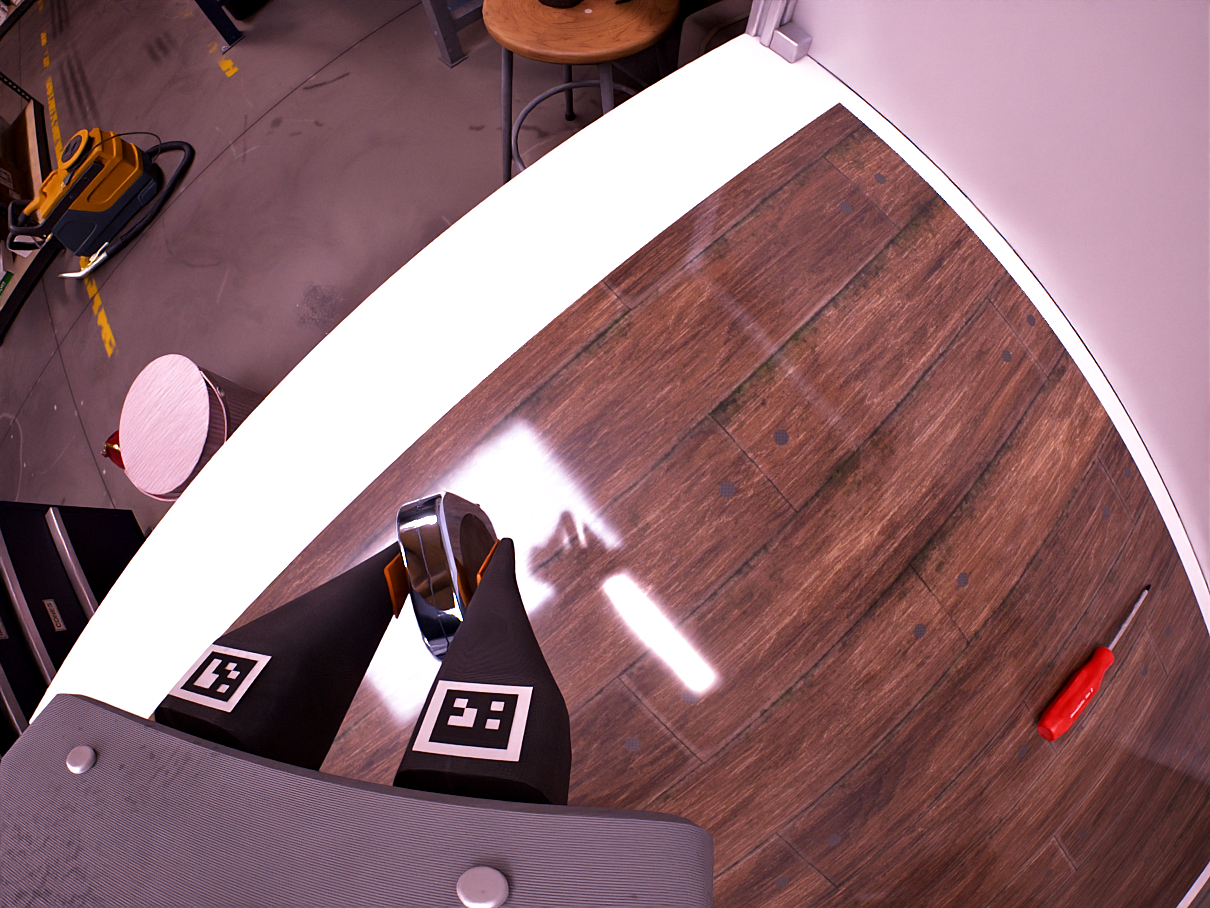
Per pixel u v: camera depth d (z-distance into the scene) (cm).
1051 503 36.9
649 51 122.1
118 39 163.8
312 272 136.0
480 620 10.7
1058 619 35.6
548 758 7.4
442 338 40.3
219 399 99.9
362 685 37.1
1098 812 32.2
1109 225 28.5
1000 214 38.6
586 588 37.6
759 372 39.1
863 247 40.2
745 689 36.3
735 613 37.0
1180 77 15.3
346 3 152.1
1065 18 19.8
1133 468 36.8
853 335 39.3
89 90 159.1
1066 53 21.8
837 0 34.8
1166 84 16.6
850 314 39.5
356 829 5.2
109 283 140.4
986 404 38.2
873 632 36.4
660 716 36.3
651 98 42.6
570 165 41.9
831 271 40.0
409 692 37.0
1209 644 33.6
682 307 39.9
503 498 38.6
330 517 38.9
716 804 35.1
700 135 42.0
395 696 36.9
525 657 9.4
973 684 35.4
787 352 39.3
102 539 98.7
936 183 41.0
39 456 133.5
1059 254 35.3
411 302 40.8
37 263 136.9
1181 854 29.5
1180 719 32.7
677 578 37.5
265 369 132.9
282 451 39.6
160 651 37.8
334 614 10.9
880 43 35.3
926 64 33.3
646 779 35.6
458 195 137.2
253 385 132.5
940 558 36.9
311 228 138.0
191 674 7.9
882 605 36.6
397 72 144.8
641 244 40.7
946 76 32.6
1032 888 31.6
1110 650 33.5
